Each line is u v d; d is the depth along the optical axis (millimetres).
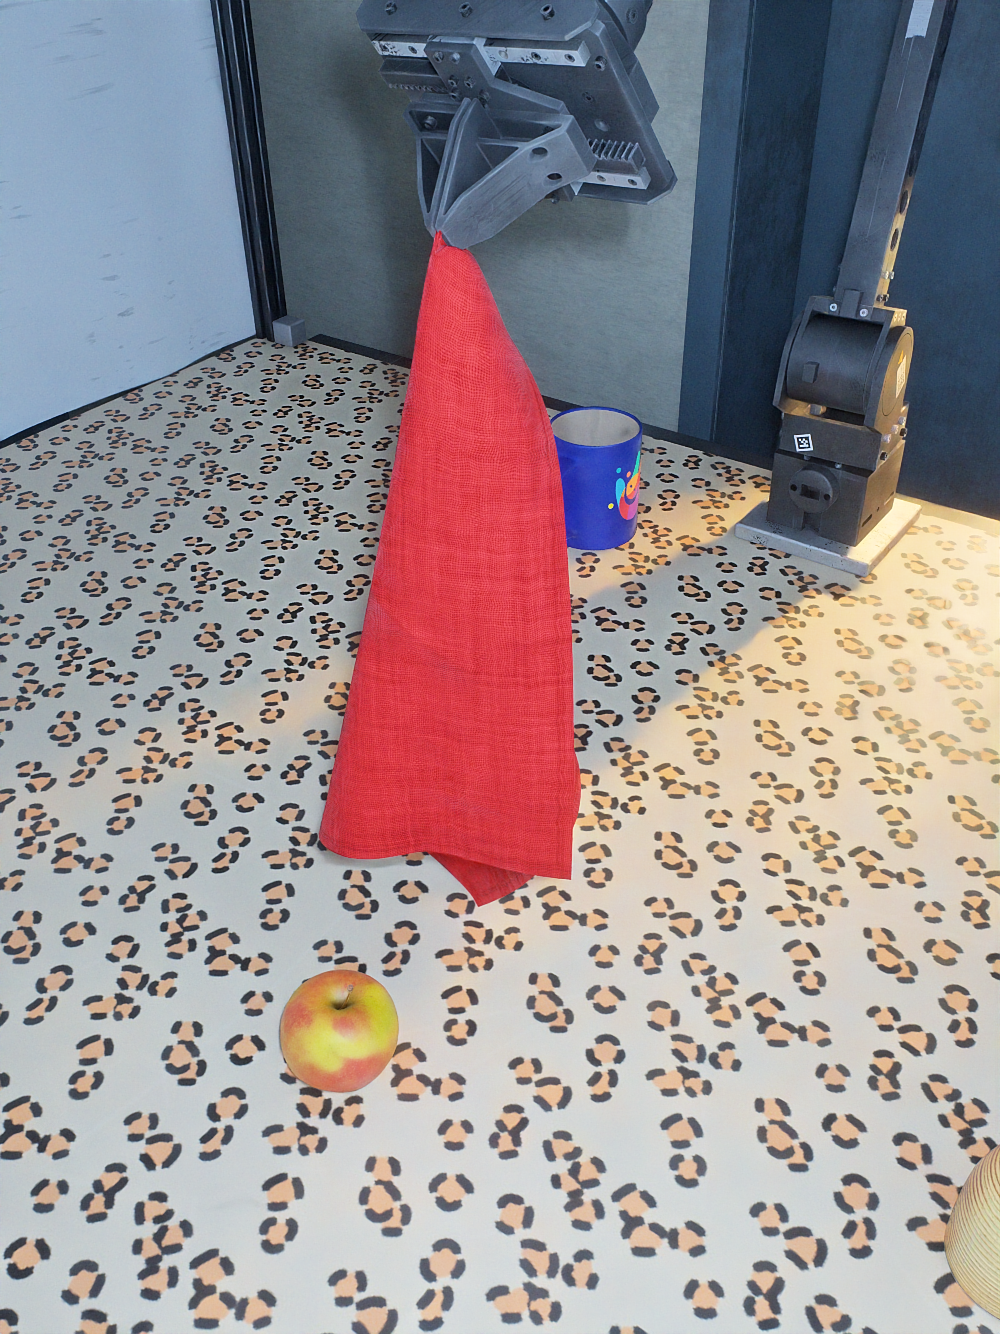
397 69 491
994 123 1452
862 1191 588
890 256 946
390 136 1730
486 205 471
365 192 1807
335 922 733
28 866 775
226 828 800
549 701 576
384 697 591
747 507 1134
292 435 1277
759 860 768
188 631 986
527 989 690
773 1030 664
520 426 518
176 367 1420
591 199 1584
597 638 967
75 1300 553
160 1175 602
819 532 1058
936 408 1664
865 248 939
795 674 924
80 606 1019
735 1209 582
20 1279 561
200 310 1432
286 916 737
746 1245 568
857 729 870
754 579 1033
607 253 1608
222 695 916
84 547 1098
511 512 529
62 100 1199
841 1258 562
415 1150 610
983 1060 646
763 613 992
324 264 1929
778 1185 591
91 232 1275
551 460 537
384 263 1852
